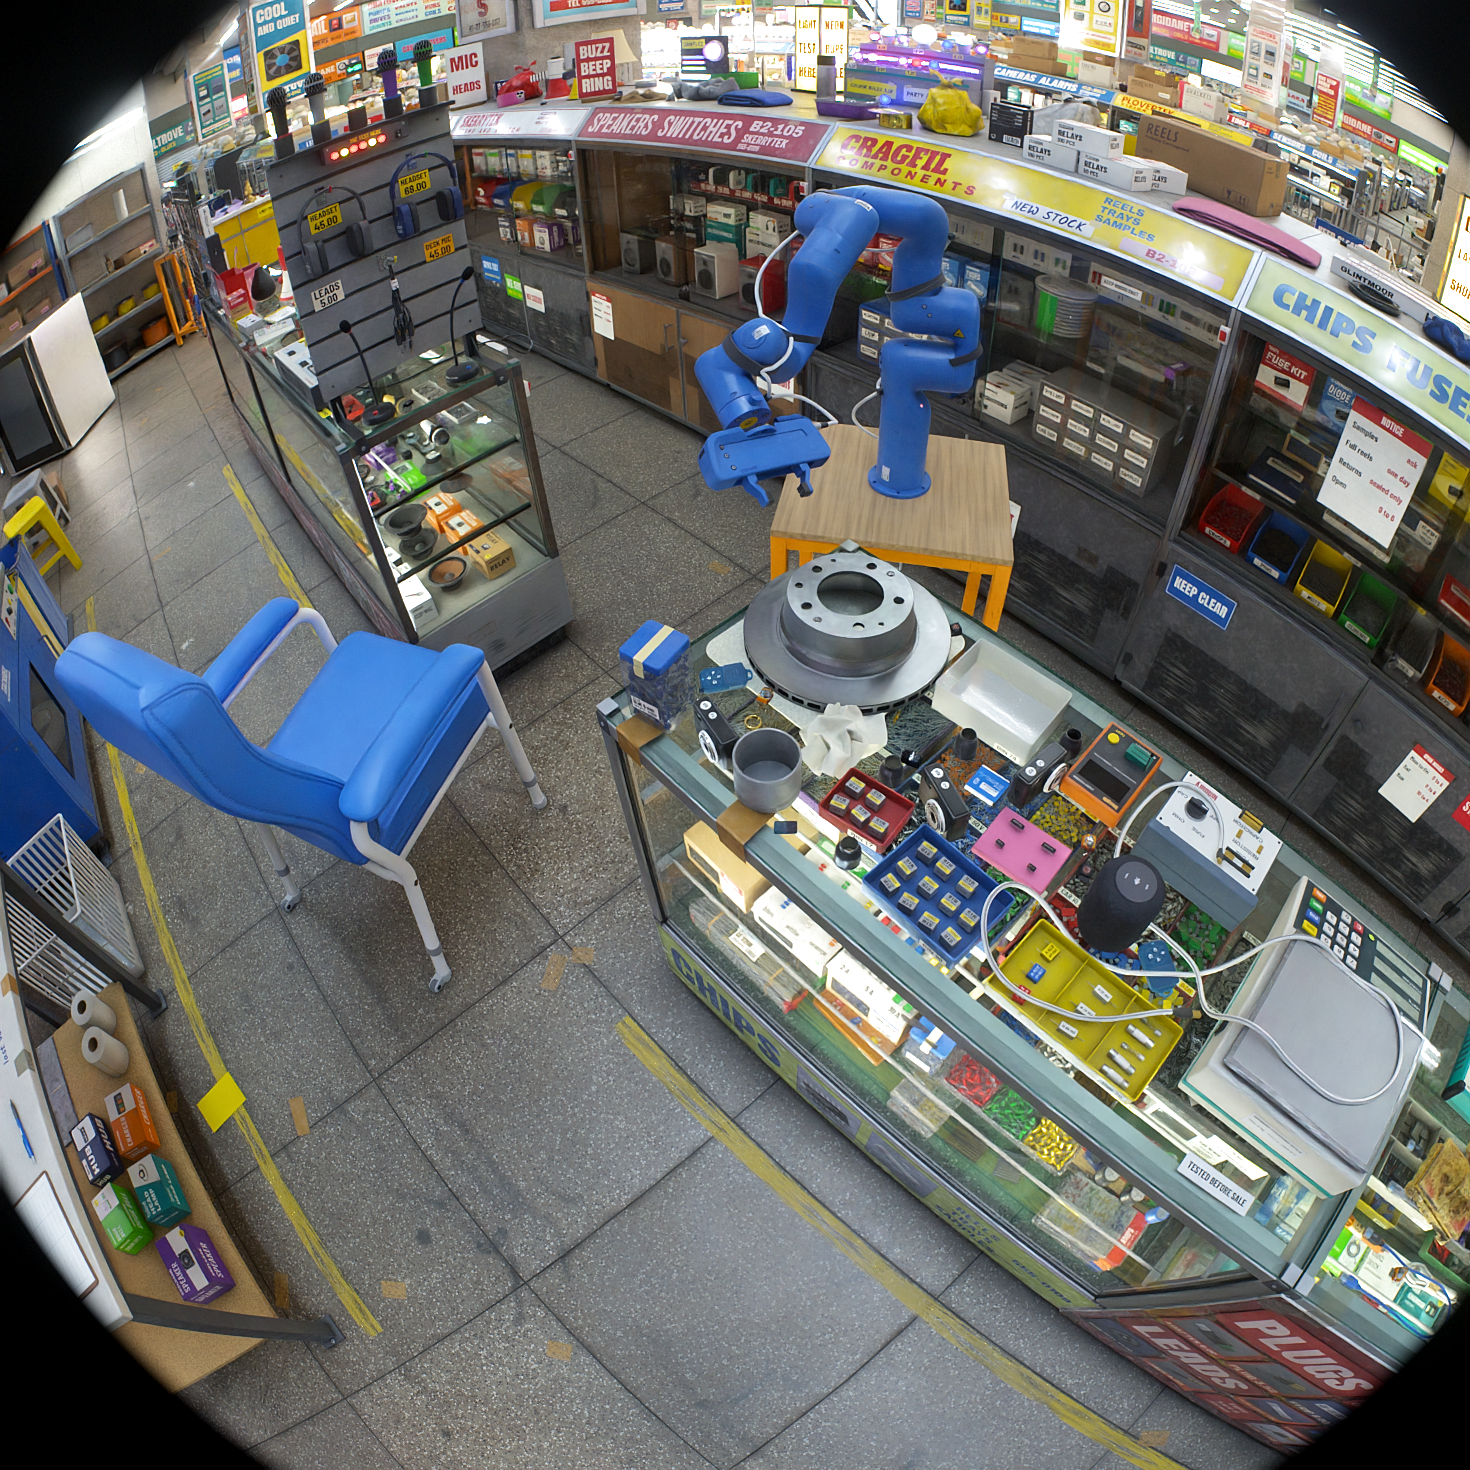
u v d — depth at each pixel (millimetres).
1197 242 1428
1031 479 2166
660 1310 1332
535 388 3624
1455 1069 676
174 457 3611
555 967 1841
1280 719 1894
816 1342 1287
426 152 1278
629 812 1262
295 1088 1590
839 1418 1166
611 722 1085
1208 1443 990
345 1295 1270
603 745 2259
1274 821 2053
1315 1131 602
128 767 2201
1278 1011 694
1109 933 812
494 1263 1376
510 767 2212
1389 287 1257
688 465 3125
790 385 2632
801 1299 1352
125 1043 1408
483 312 4042
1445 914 1661
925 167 1796
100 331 4394
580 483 3068
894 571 1133
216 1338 983
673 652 989
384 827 1554
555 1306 1323
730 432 1124
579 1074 1675
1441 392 1139
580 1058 1700
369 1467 974
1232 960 793
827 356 2457
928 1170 1246
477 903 1944
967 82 2094
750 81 2669
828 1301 1348
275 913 1895
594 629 2547
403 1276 1327
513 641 2342
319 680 1772
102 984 1685
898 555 1483
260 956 1810
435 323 1676
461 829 2082
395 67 1125
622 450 3213
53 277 3898
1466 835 1515
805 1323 1316
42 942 1583
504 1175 1512
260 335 2136
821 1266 1400
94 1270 614
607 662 2457
